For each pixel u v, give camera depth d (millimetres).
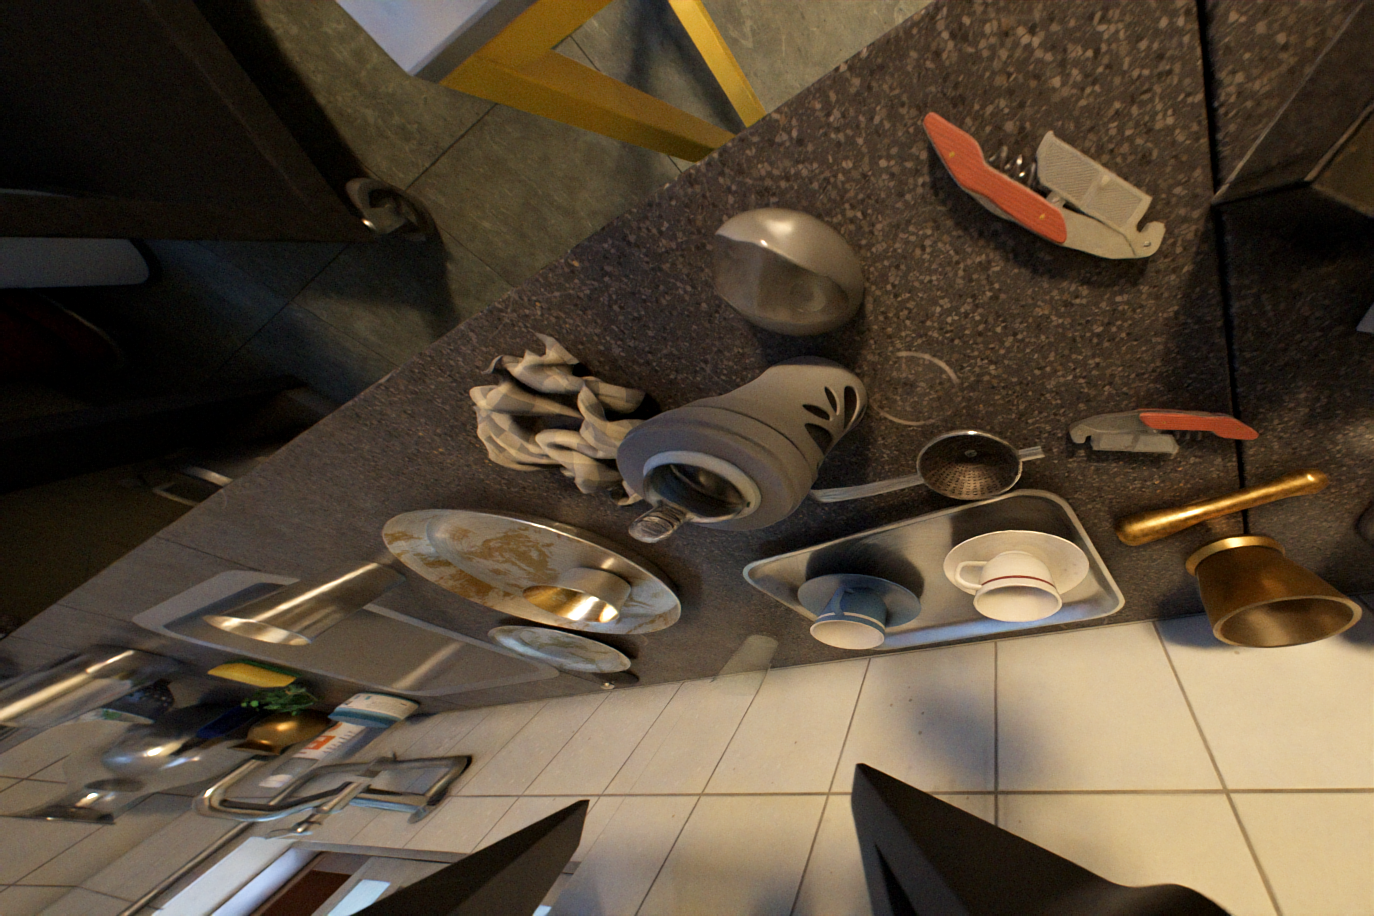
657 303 242
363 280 956
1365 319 221
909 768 445
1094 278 220
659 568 457
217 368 1159
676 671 699
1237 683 395
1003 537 363
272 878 839
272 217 659
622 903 438
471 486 373
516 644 632
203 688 948
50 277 859
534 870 61
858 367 266
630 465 163
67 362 1048
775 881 400
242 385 1082
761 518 183
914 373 267
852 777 461
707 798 509
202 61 576
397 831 681
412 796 685
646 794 550
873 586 446
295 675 817
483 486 372
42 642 765
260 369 1154
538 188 806
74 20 552
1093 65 164
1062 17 155
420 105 726
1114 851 326
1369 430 280
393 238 887
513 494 378
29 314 941
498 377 262
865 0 612
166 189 693
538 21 228
